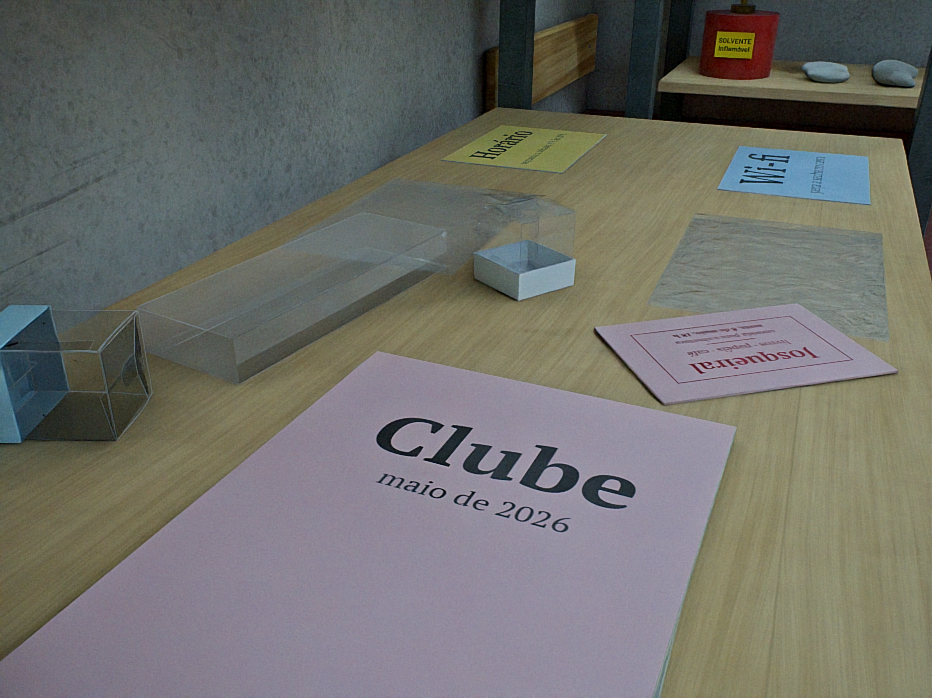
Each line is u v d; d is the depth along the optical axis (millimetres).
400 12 1014
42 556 365
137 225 671
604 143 1050
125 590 335
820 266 678
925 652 321
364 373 495
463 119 1250
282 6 798
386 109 1022
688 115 1825
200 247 746
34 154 573
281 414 469
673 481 402
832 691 304
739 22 1438
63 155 594
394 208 808
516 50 1210
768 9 1691
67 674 298
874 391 498
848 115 1715
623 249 711
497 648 309
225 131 751
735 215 795
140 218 673
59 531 379
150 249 689
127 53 633
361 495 390
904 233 751
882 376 514
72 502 398
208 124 729
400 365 504
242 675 297
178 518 374
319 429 440
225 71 738
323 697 289
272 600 330
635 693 292
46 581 351
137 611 324
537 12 1476
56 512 391
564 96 1719
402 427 443
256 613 324
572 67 1656
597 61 1849
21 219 572
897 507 399
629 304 608
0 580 352
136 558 351
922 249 714
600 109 1888
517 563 350
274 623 319
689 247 716
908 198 846
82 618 321
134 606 327
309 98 865
